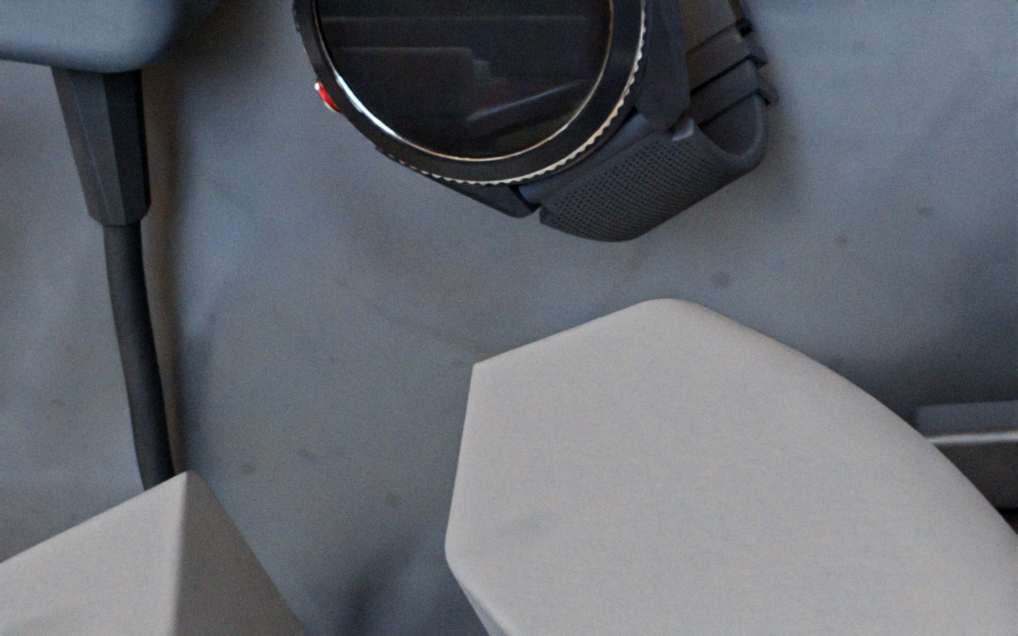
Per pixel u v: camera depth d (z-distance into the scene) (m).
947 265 0.283
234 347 0.330
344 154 0.306
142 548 0.111
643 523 0.089
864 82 0.274
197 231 0.321
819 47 0.274
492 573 0.090
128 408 0.343
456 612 0.342
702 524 0.086
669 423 0.097
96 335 0.338
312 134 0.306
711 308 0.298
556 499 0.095
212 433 0.340
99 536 0.116
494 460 0.102
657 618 0.081
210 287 0.325
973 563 0.075
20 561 0.119
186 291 0.327
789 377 0.097
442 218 0.306
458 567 0.092
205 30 0.303
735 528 0.085
